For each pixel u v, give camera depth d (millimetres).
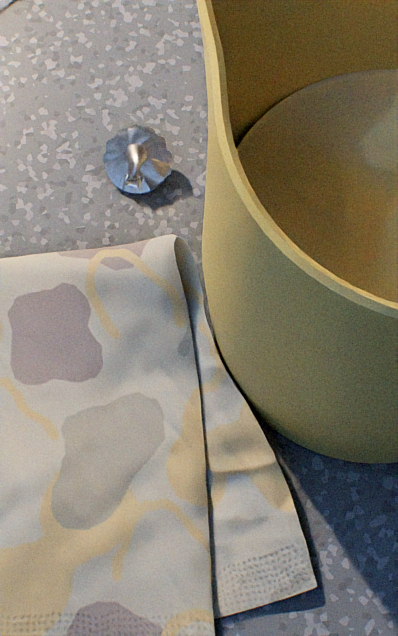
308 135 334
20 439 372
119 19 439
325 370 280
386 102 338
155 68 431
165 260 360
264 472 362
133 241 404
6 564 357
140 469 367
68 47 434
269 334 285
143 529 360
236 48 304
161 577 355
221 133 249
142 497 364
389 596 357
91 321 378
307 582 355
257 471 363
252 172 329
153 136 404
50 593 353
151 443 369
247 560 359
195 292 368
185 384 368
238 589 356
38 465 369
